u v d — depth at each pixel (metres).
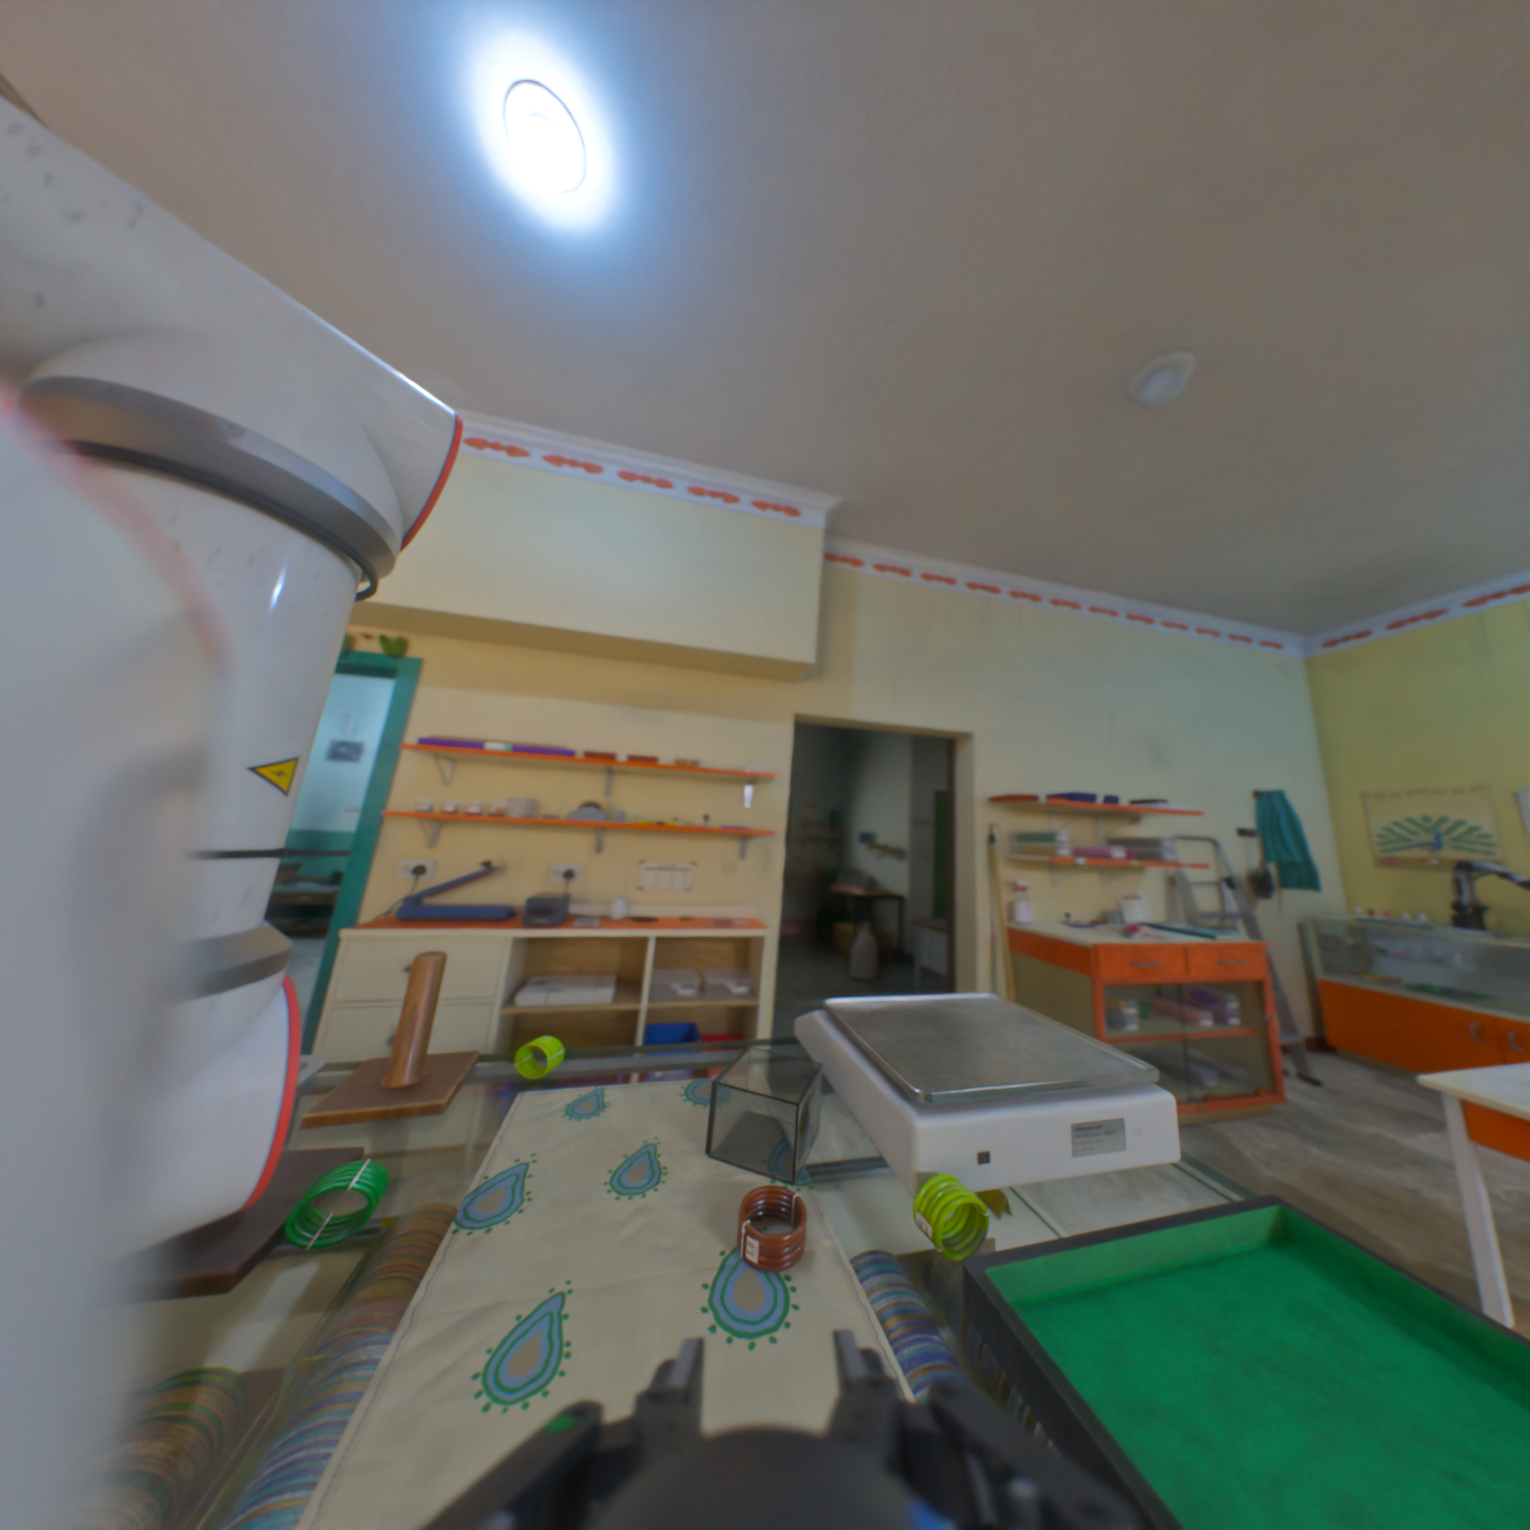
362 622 1.695
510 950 1.447
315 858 4.383
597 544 1.753
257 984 0.185
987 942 2.122
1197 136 0.954
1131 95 0.907
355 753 4.596
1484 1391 0.234
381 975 1.353
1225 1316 0.267
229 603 0.182
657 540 1.816
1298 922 2.615
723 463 1.839
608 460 1.811
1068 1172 0.366
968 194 1.054
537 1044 0.503
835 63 0.885
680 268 1.215
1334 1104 1.930
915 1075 0.391
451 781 1.711
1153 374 1.419
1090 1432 0.195
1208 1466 0.200
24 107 0.984
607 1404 0.216
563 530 1.731
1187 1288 0.283
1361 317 1.254
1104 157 0.989
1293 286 1.194
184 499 0.176
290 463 0.191
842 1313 0.262
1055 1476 0.091
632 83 0.920
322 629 0.215
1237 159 0.983
